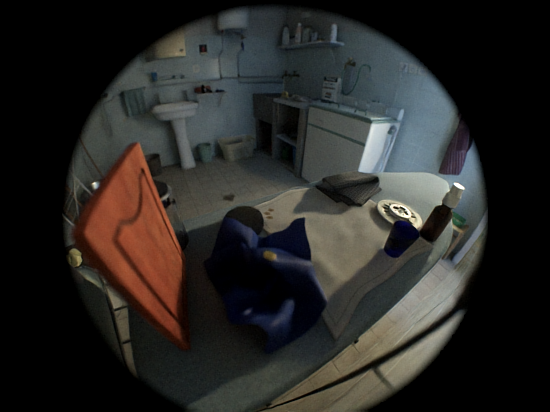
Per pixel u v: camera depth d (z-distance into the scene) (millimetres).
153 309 144
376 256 333
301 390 777
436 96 1199
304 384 797
